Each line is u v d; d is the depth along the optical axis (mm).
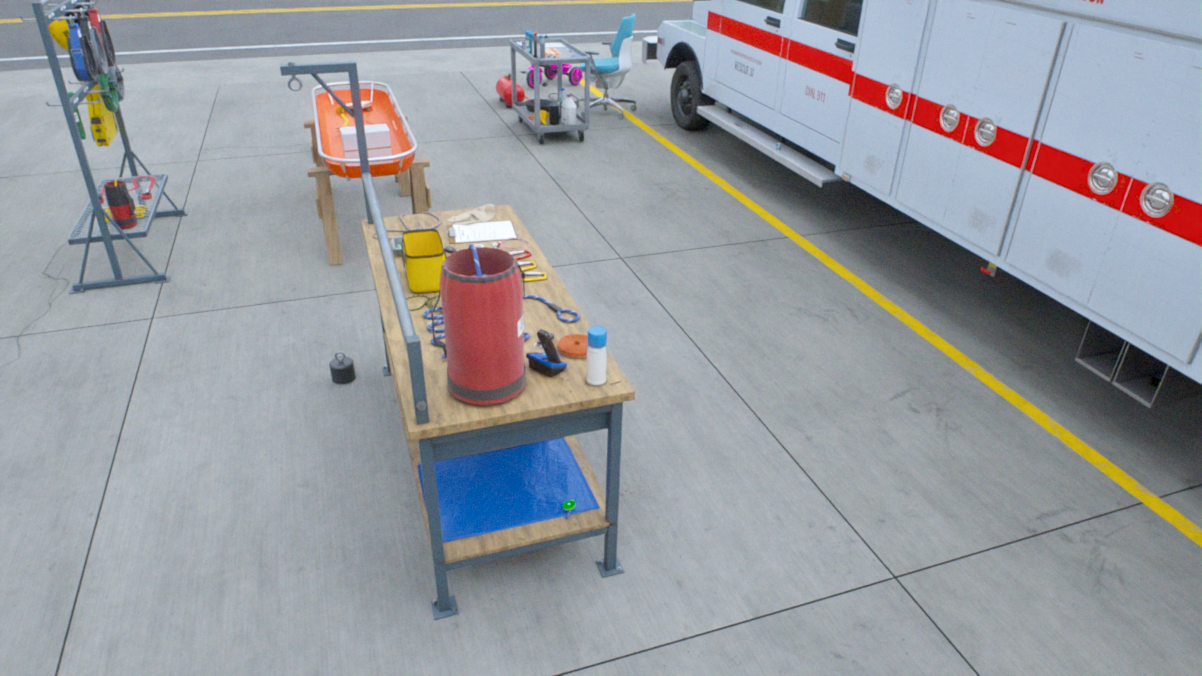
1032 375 4450
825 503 3494
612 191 6820
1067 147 3856
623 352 4547
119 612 2873
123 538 3190
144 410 3941
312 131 6219
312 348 4492
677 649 2814
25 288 5025
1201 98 3214
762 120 6942
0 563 3050
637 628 2888
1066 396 4275
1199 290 3345
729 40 7272
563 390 2675
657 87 10181
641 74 10814
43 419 3852
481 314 2403
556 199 6620
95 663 2683
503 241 3718
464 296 2377
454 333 2456
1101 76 3625
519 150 7744
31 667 2658
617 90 9981
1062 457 3814
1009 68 4111
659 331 4765
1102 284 3788
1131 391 3774
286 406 4007
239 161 7267
